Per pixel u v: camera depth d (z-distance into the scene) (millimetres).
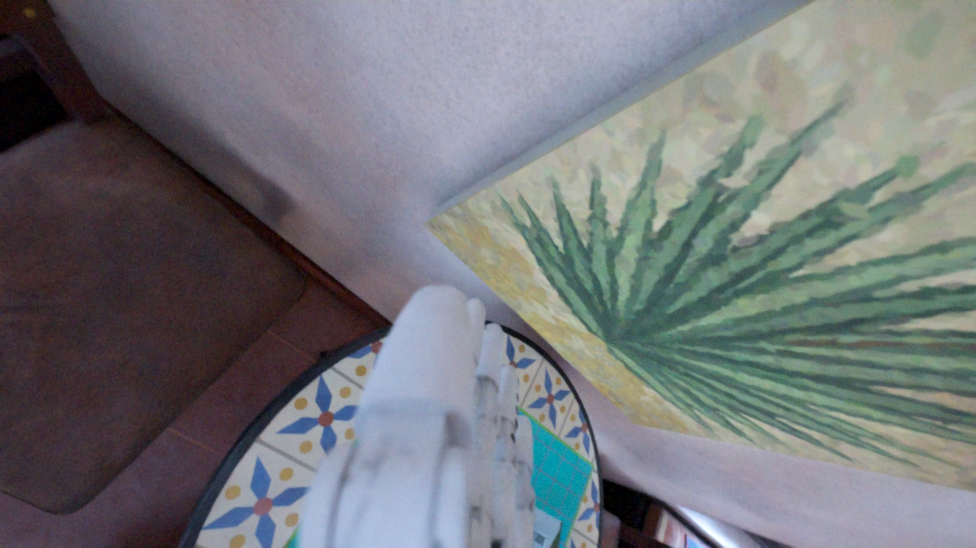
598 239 386
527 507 141
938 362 306
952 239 233
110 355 567
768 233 290
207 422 981
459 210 465
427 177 507
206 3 449
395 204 605
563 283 480
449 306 58
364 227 731
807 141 230
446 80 369
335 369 486
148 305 599
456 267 675
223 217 673
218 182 941
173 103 709
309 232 905
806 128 225
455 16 315
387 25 353
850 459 478
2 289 517
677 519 1331
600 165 315
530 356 674
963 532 553
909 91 191
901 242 249
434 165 481
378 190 596
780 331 364
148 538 892
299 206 807
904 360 321
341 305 1209
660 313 432
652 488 1242
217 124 689
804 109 218
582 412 729
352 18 366
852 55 191
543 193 373
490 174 435
